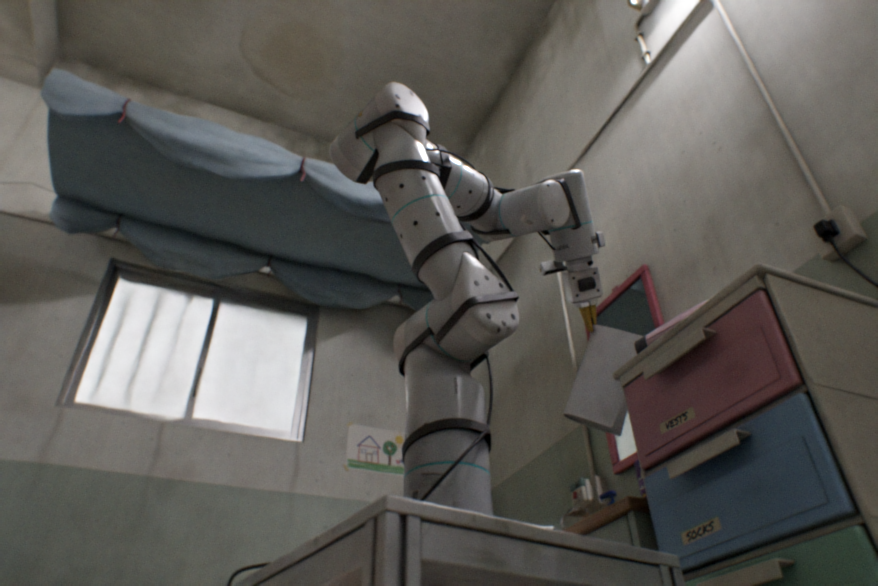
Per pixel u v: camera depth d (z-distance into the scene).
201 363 2.638
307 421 2.656
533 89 3.061
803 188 1.468
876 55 1.381
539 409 2.307
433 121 3.594
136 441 2.338
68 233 2.614
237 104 3.477
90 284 2.607
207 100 3.453
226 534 2.286
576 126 2.563
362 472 2.630
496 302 0.979
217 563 2.222
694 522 1.010
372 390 2.869
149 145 2.359
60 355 2.399
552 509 2.089
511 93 3.318
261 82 3.372
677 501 1.053
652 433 1.145
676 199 1.876
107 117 2.210
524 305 2.608
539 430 2.274
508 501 2.363
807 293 1.028
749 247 1.575
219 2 3.023
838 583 0.787
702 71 1.908
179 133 2.223
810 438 0.863
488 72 3.357
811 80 1.521
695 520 1.009
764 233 1.542
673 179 1.911
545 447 2.213
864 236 1.290
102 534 2.130
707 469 1.013
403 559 0.588
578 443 2.039
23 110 2.951
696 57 1.951
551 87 2.875
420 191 1.032
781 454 0.895
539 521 2.143
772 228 1.523
